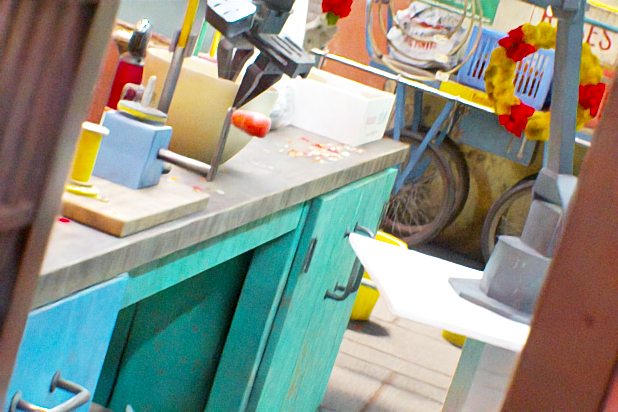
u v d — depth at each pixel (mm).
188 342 2653
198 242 1894
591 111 4427
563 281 570
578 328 570
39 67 537
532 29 4427
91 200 1654
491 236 6622
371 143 3189
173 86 1883
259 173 2338
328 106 3045
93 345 1614
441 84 6551
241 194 2111
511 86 4464
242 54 2160
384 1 6905
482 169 7212
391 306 2052
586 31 4802
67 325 1508
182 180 2071
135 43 2411
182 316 2651
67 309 1491
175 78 1881
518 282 2211
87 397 1502
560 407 573
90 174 1674
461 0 4864
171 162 1812
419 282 2235
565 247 569
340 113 3042
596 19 4793
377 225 3313
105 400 2688
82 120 576
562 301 570
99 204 1647
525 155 6669
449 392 2326
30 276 577
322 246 2755
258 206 2146
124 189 1771
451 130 7224
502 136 6681
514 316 2168
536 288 2206
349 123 3041
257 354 2616
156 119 1799
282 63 2089
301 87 3052
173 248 1790
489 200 7217
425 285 2227
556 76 2220
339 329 3294
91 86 573
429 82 6567
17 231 563
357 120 3037
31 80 524
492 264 2253
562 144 2213
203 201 1890
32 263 574
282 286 2624
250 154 2499
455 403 2280
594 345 569
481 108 4876
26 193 592
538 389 574
